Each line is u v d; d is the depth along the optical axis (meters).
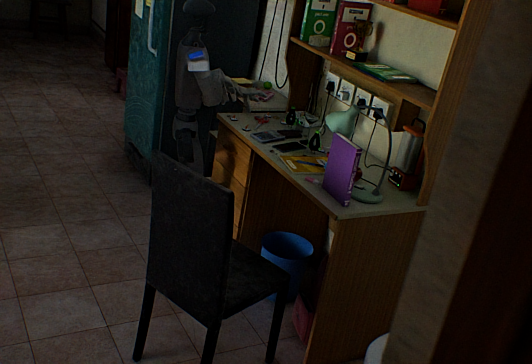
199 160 2.881
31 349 2.477
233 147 3.011
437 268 0.786
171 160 2.064
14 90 5.121
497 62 0.690
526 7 0.657
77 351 2.503
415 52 2.661
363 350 2.741
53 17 6.911
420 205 2.480
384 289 2.620
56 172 3.906
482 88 0.709
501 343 0.635
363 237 2.411
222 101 3.037
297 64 3.202
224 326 2.790
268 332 2.805
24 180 3.740
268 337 2.773
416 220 2.517
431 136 2.330
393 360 0.873
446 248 0.771
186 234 2.122
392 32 2.779
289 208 3.119
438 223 0.779
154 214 2.232
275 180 2.993
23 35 6.699
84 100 5.204
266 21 3.774
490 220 0.635
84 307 2.755
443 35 2.521
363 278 2.522
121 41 5.725
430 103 2.354
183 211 2.092
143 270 3.084
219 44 3.703
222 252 2.028
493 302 0.640
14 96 4.996
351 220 2.335
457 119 0.742
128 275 3.025
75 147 4.303
